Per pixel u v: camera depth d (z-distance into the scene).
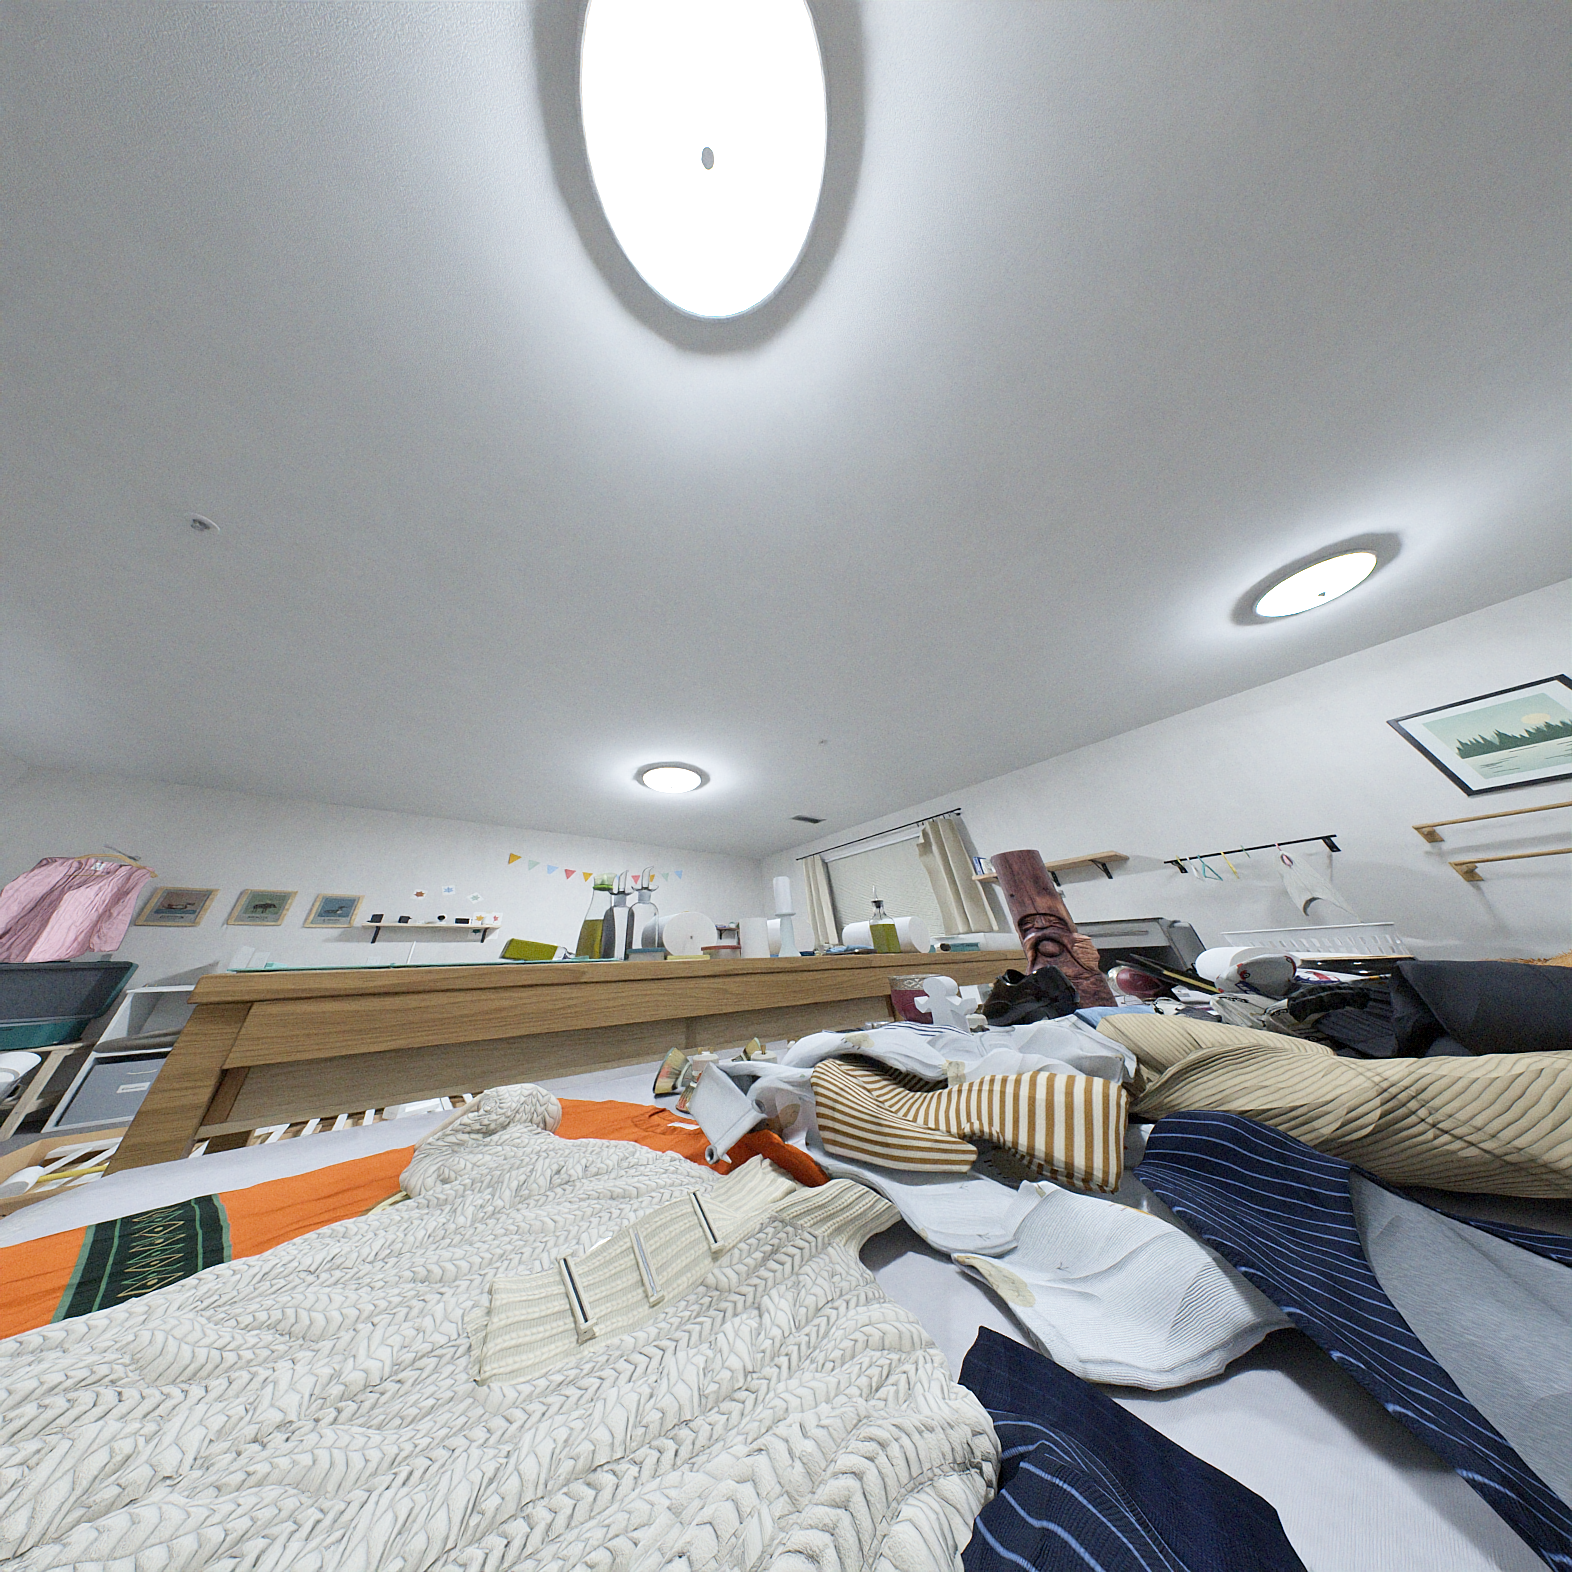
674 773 2.995
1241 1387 0.111
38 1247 0.187
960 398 1.094
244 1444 0.092
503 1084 0.529
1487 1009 0.219
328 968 0.483
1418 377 1.093
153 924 2.583
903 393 1.080
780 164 0.726
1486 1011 0.219
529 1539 0.077
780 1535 0.059
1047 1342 0.118
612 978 0.631
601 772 3.037
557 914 3.926
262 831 3.060
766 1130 0.242
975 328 0.974
